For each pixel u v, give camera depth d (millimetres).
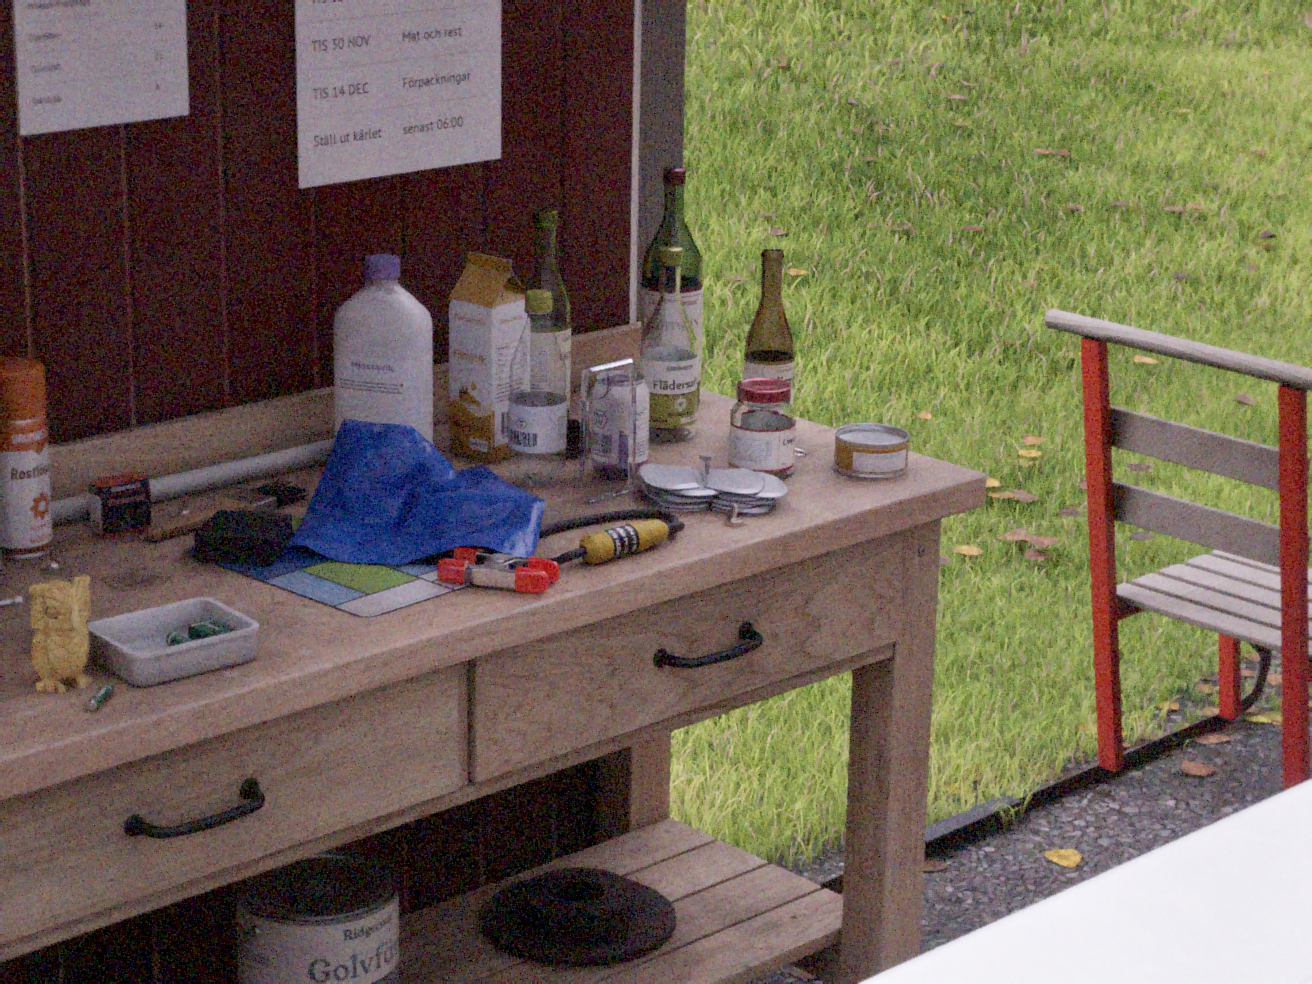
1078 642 4988
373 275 3127
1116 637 4298
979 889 4032
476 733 2830
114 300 3063
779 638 3116
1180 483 5910
